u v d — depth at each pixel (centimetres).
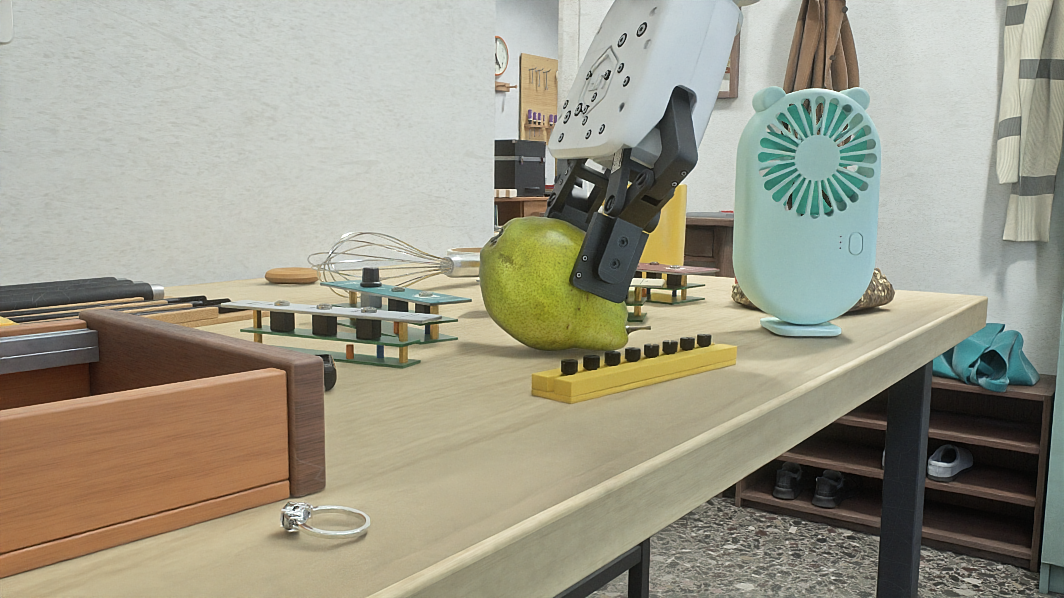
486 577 24.9
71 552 23.5
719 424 37.4
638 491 31.5
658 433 36.0
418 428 36.4
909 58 269.2
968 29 259.7
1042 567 223.2
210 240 87.3
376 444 34.1
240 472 26.9
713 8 48.5
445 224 114.1
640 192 47.0
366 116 102.0
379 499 28.3
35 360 34.7
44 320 55.2
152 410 24.8
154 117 81.6
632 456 32.7
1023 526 254.6
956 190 265.6
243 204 89.9
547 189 630.2
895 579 85.2
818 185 57.7
